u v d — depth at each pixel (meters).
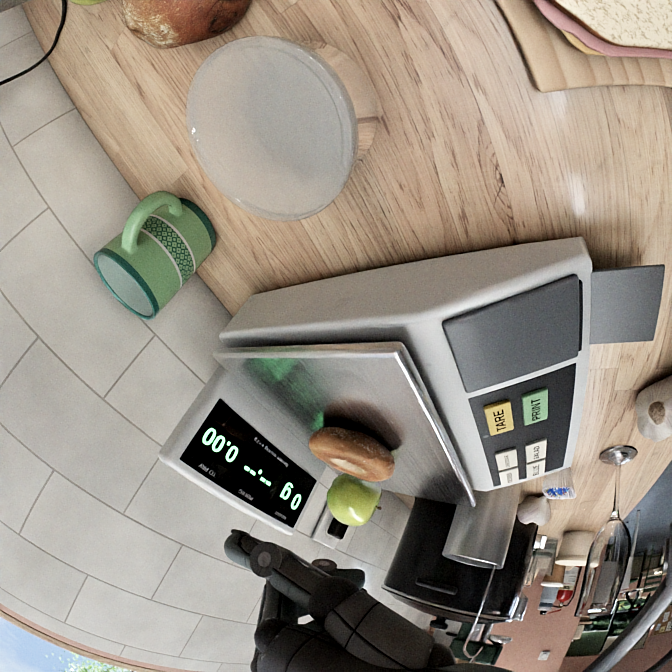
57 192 0.256
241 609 0.399
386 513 0.760
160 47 0.146
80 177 0.276
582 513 0.457
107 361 0.308
